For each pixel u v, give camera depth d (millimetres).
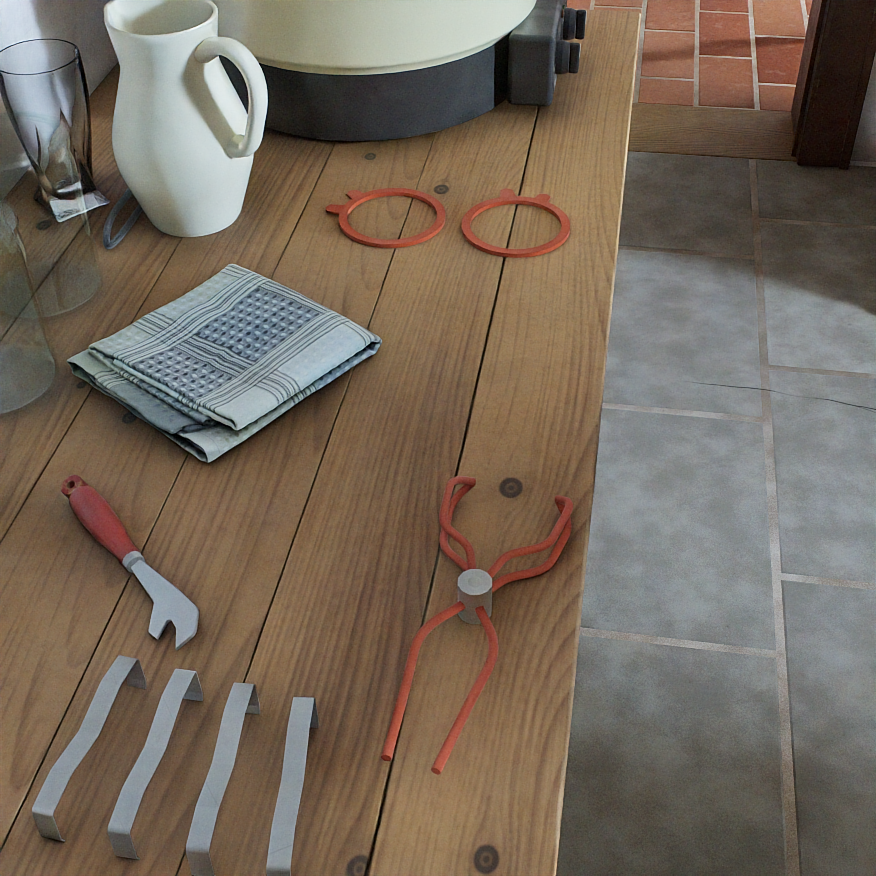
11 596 780
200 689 711
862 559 1863
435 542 809
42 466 872
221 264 1066
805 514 1937
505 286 1032
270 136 1242
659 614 1788
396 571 790
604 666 1719
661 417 2122
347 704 712
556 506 832
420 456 873
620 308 2369
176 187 1044
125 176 1060
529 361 954
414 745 690
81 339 986
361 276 1047
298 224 1113
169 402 897
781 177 2735
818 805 1547
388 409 913
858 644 1739
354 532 817
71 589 784
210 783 642
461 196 1145
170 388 903
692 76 3130
